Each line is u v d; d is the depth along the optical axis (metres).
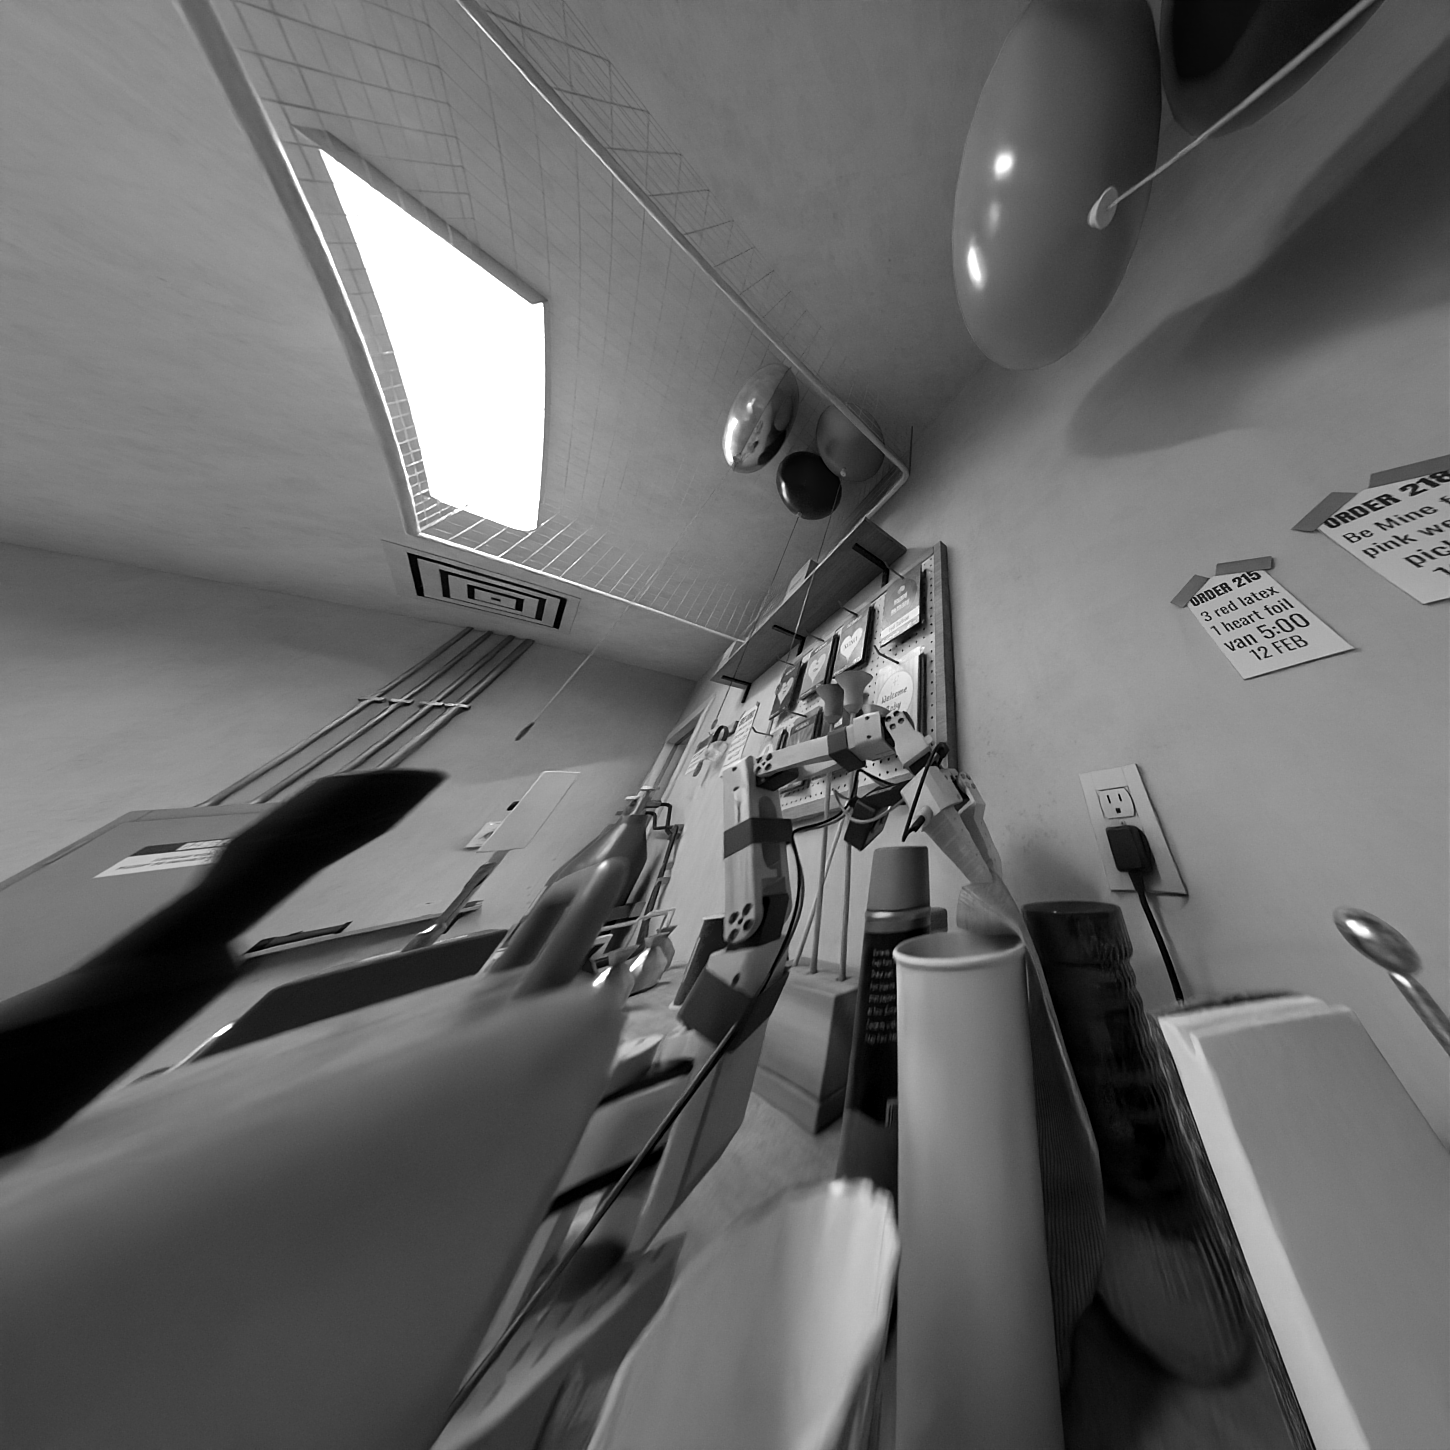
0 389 1.500
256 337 1.316
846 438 1.209
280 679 2.076
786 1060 0.318
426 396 1.333
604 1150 0.210
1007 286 0.458
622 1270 0.201
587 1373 0.182
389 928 1.978
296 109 1.005
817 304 1.147
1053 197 0.389
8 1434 0.075
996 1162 0.153
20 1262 0.079
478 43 0.911
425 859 2.078
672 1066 0.229
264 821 0.138
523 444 1.443
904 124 0.928
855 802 0.335
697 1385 0.103
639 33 0.878
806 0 0.845
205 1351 0.080
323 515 1.797
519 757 2.375
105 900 1.715
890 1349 0.175
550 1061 0.102
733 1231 0.112
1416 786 0.258
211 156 1.073
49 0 0.978
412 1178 0.089
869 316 1.171
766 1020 0.251
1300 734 0.300
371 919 1.963
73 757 1.831
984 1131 0.155
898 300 1.144
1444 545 0.297
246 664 2.055
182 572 2.079
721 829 1.163
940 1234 0.148
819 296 1.134
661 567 2.053
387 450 1.146
